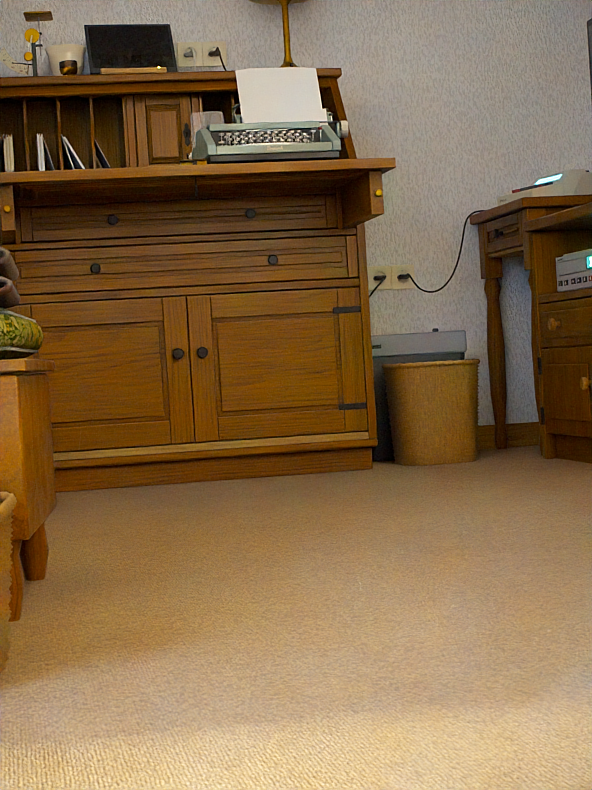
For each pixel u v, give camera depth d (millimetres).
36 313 3876
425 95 4559
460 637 1601
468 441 4095
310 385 4003
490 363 4532
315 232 4001
